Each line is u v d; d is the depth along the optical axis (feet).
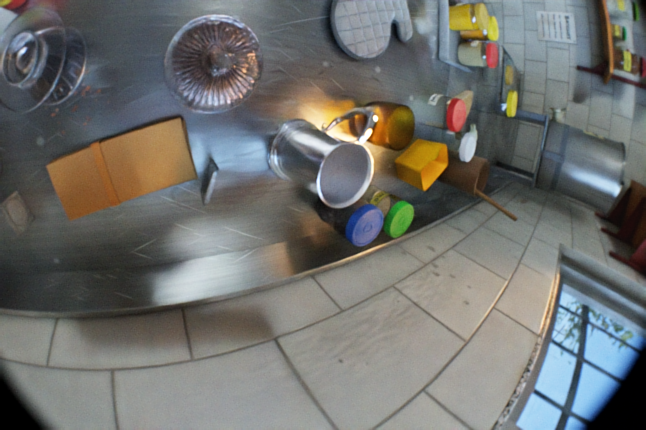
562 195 2.740
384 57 1.334
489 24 1.382
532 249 1.341
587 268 1.068
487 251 1.374
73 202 0.649
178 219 0.992
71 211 0.648
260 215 1.222
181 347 0.631
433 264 1.266
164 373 0.506
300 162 0.924
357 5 1.028
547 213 2.045
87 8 0.494
